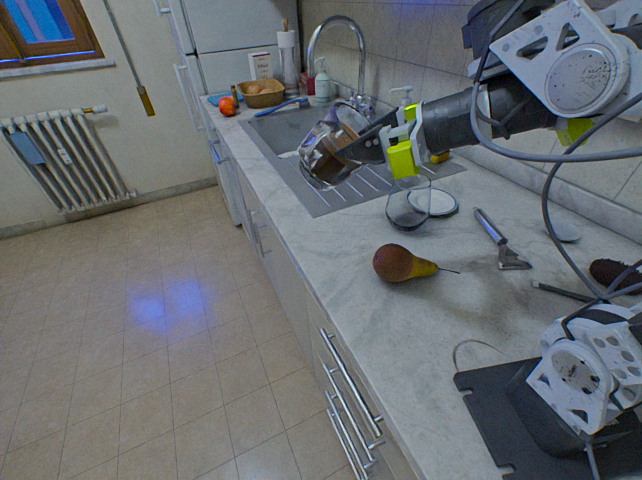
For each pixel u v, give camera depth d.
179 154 2.363
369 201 0.719
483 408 0.354
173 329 1.520
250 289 1.699
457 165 0.832
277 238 0.934
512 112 0.260
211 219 2.242
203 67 1.474
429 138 0.304
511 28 0.250
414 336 0.441
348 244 0.604
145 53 1.918
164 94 2.090
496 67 0.262
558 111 0.216
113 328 1.541
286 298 1.184
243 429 1.158
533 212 0.656
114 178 2.134
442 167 0.828
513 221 0.636
